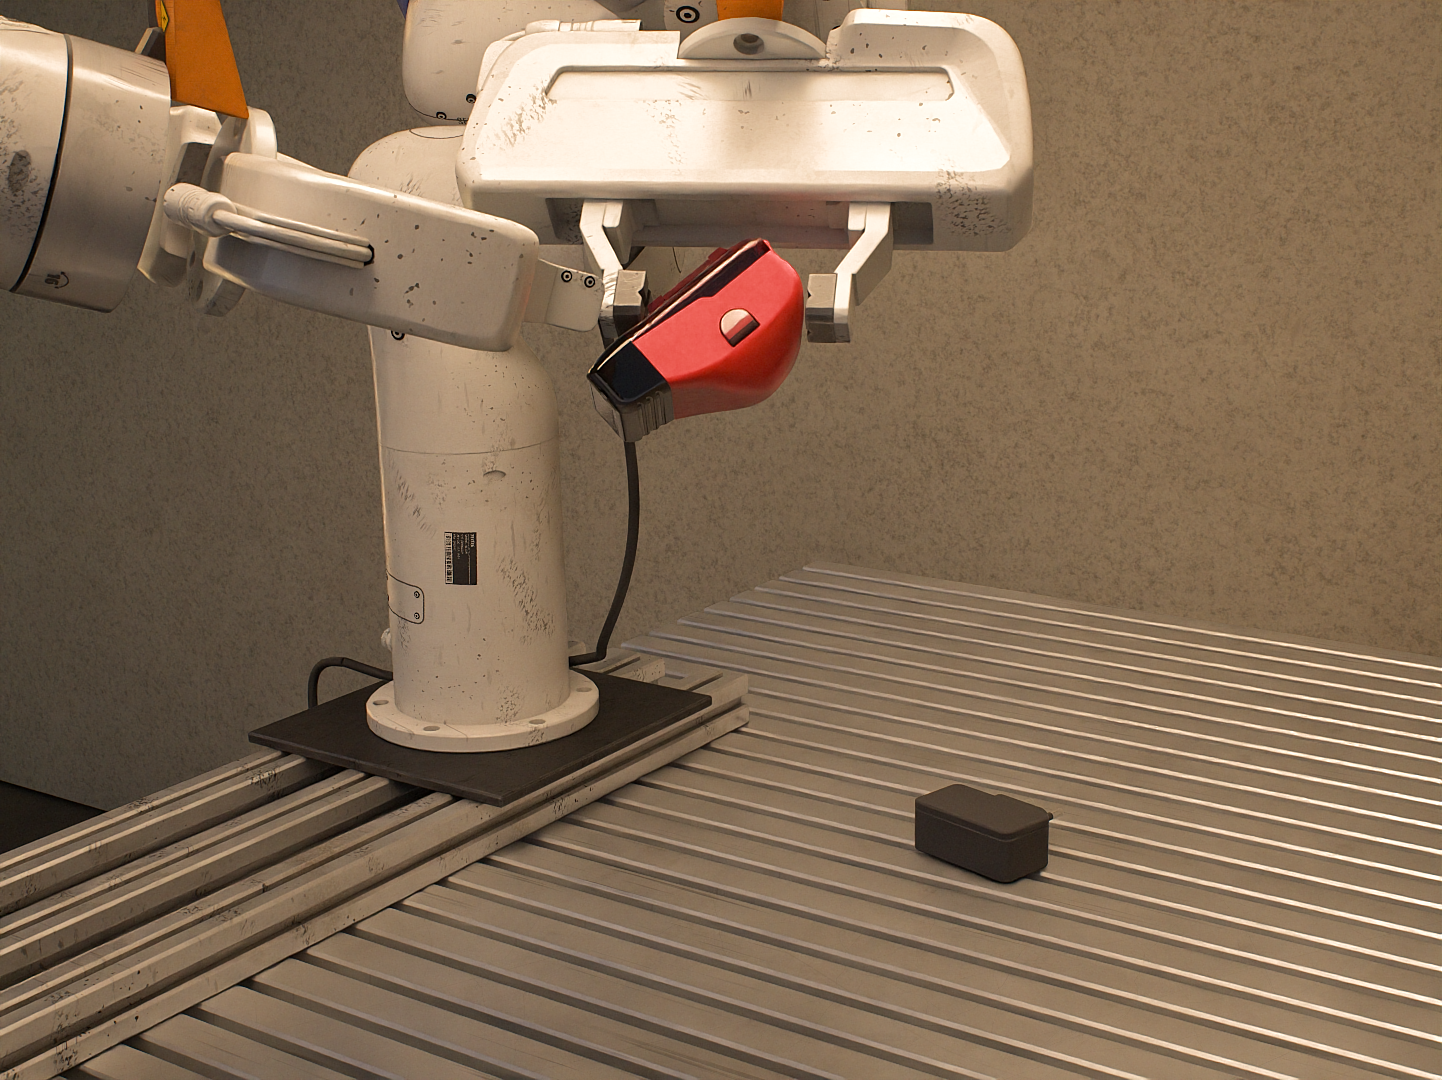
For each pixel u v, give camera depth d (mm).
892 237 723
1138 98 1990
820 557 2313
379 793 1062
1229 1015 867
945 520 2212
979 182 700
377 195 549
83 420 2970
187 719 2988
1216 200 1969
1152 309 2029
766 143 719
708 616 1440
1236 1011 870
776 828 1072
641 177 718
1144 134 1994
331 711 1154
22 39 575
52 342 2970
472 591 1078
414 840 997
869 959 925
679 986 907
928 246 727
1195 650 1342
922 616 1432
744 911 976
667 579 2441
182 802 1044
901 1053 845
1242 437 2007
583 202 739
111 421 2936
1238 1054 835
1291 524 1999
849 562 2292
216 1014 892
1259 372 1983
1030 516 2154
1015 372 2127
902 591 1489
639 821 1086
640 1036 861
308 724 1134
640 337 683
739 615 1444
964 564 2211
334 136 2579
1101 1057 836
